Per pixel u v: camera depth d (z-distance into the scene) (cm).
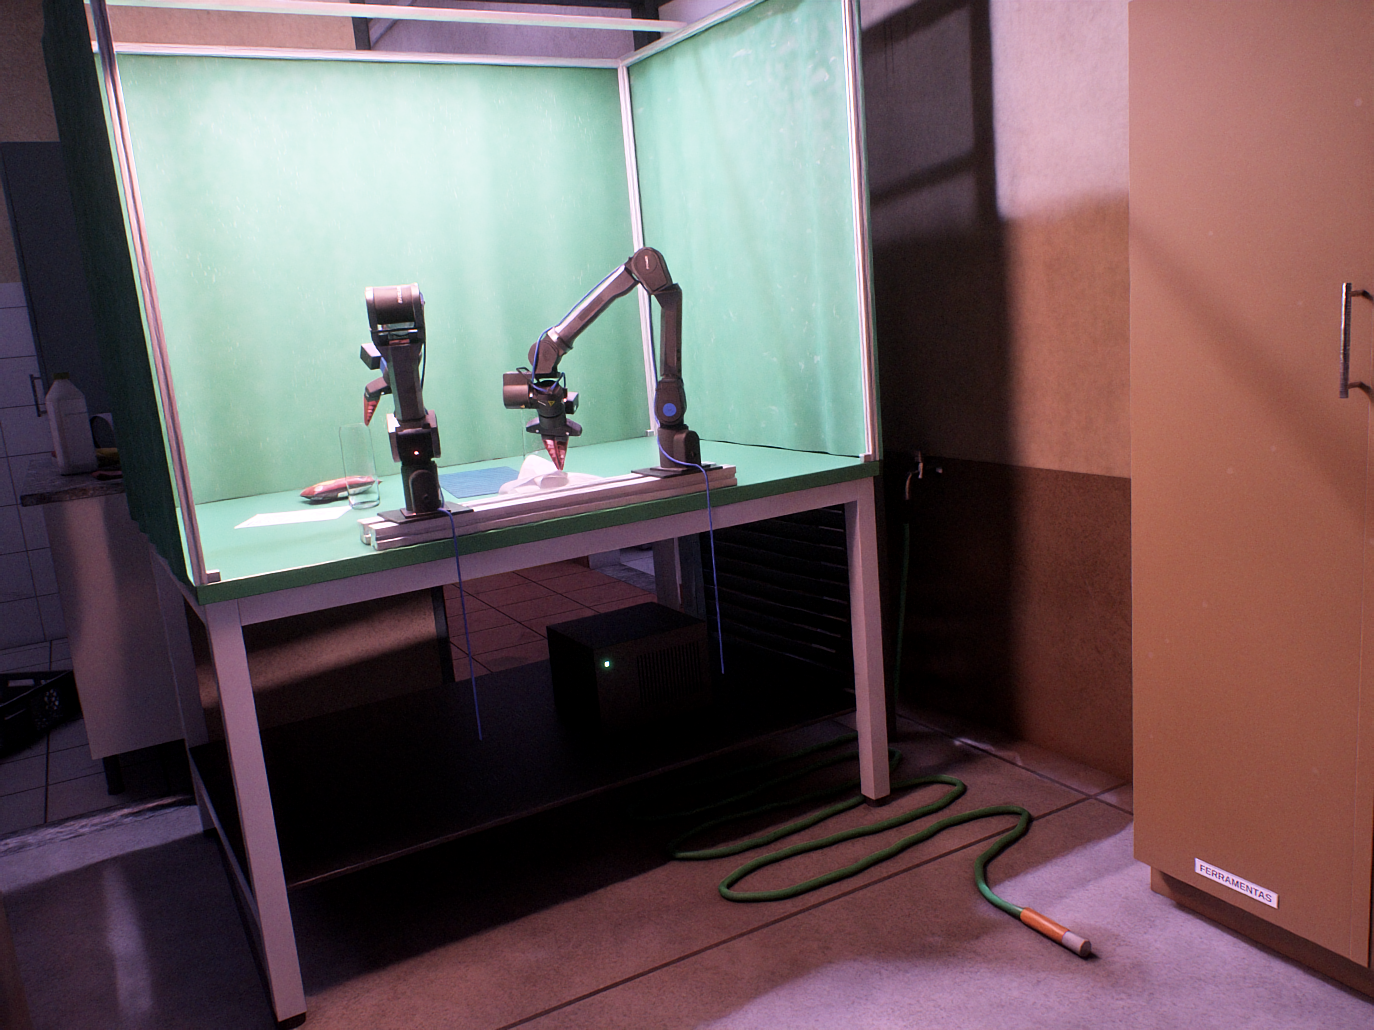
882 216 305.1
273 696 301.6
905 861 235.5
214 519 244.7
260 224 270.1
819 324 258.9
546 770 238.7
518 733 261.4
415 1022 195.5
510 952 214.6
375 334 179.6
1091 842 236.7
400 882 245.4
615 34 419.1
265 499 268.6
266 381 274.8
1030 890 220.3
